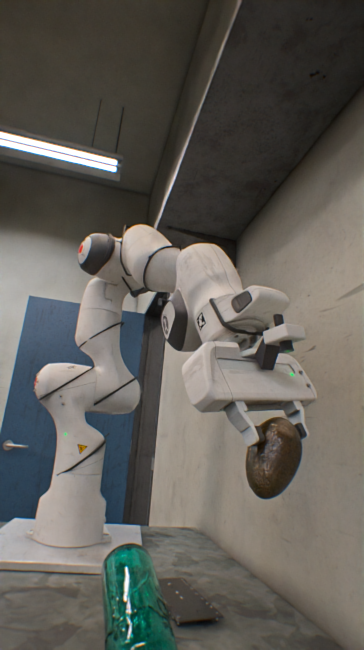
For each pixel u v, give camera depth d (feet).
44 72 9.249
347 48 1.837
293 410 1.537
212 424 3.601
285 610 1.849
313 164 2.439
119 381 2.888
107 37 8.308
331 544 1.746
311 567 1.860
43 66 9.094
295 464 1.308
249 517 2.583
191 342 1.902
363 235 1.853
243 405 1.353
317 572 1.810
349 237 1.960
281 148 2.501
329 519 1.786
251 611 1.810
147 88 9.479
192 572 2.295
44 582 1.956
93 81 9.397
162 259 2.408
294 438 1.342
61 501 2.534
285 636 1.588
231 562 2.550
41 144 8.887
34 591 1.836
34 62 9.008
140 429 9.109
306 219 2.426
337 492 1.761
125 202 13.364
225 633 1.577
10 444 7.975
